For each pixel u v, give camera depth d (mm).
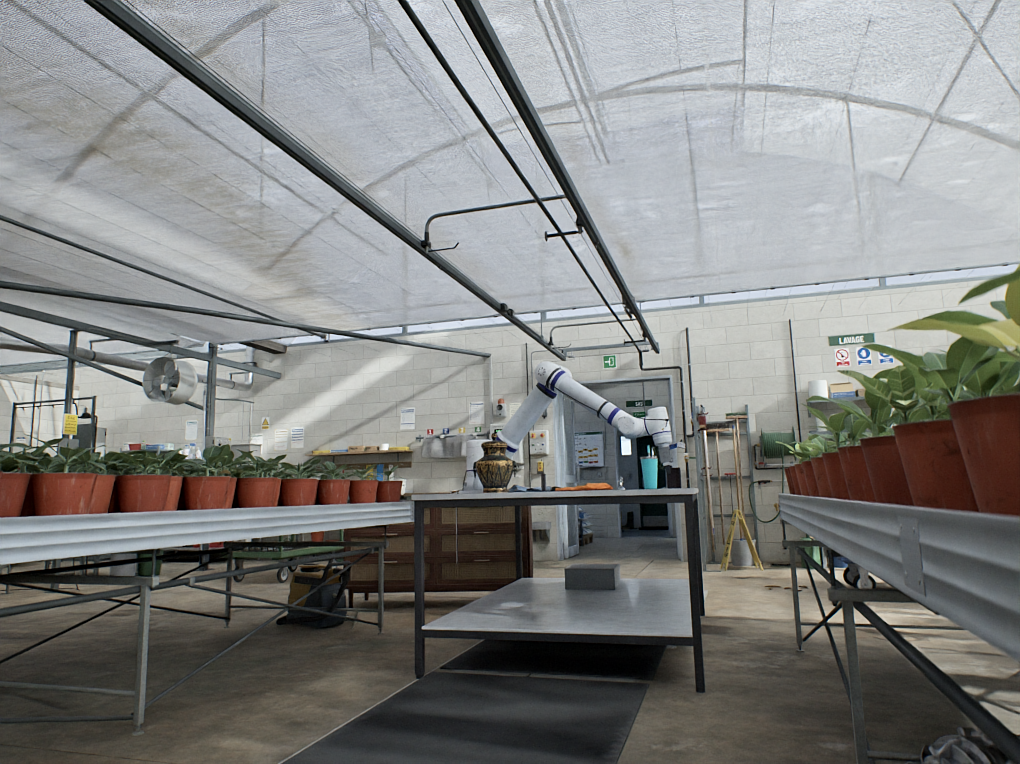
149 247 5515
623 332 8777
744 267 6374
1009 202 5021
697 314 8535
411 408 9500
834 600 1888
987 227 5505
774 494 7987
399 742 2363
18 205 4684
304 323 7996
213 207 4796
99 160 4101
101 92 3422
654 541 11516
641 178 4501
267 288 6683
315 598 4522
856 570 5848
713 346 8424
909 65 3346
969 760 1534
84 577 2696
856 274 6574
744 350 8310
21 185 4401
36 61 3178
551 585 4575
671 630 3017
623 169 4374
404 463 9396
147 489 2584
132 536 2438
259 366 10336
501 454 3724
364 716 2652
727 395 8295
